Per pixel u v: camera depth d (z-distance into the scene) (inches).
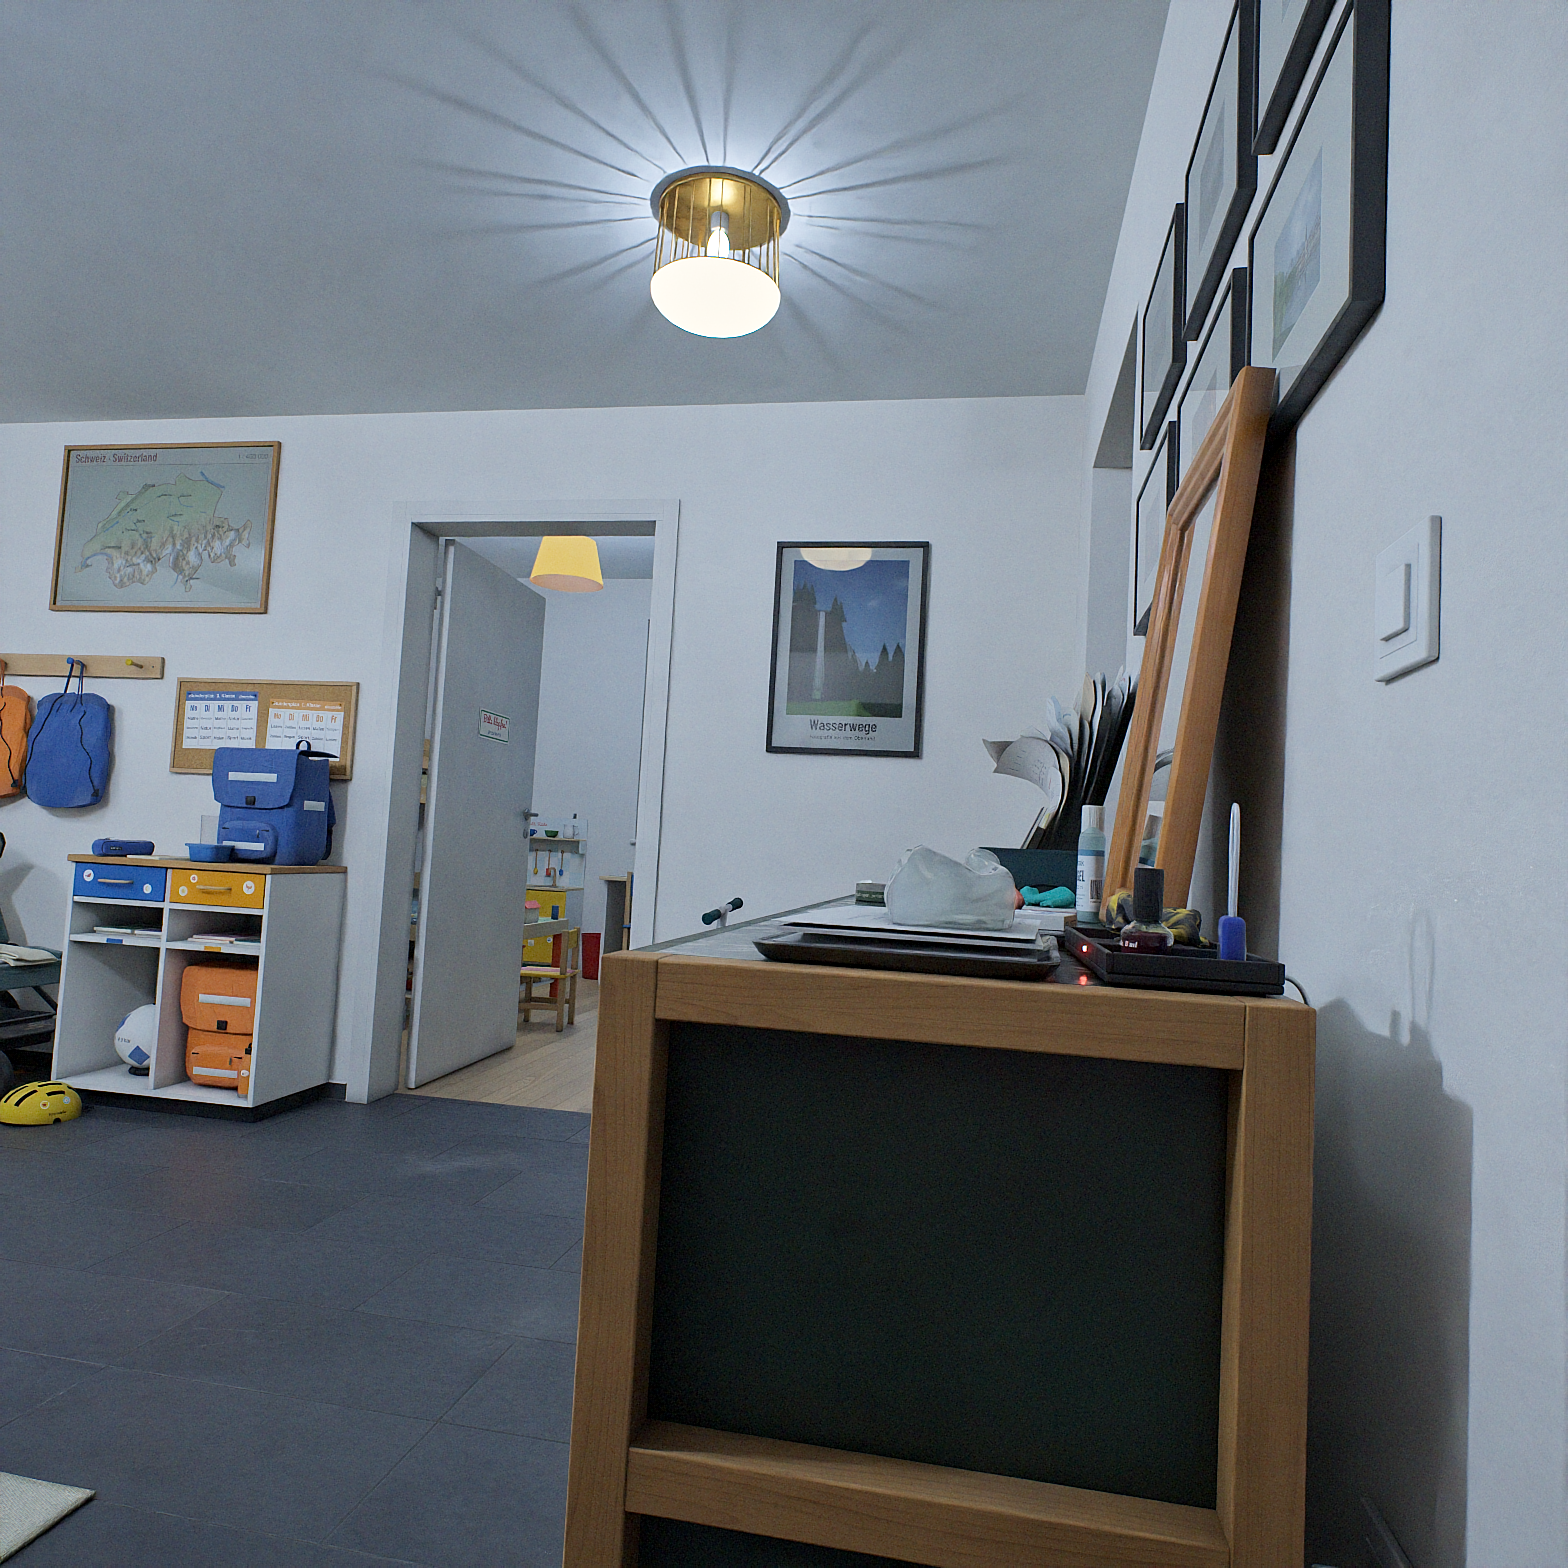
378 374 138.59
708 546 141.11
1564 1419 18.12
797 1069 25.45
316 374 139.63
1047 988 23.24
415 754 152.62
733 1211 25.50
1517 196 21.65
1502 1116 20.65
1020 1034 23.21
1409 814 25.80
